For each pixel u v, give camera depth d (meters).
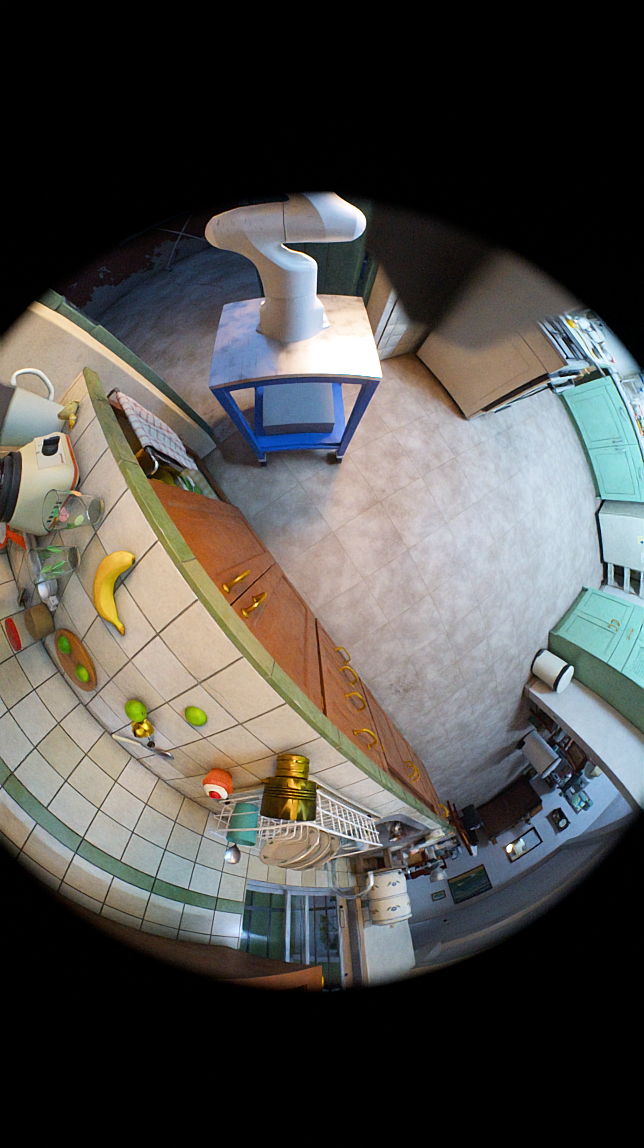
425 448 1.032
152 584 0.304
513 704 1.556
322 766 0.408
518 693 1.519
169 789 0.450
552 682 1.132
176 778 0.446
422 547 1.178
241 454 1.047
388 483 1.092
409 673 1.384
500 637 1.340
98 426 0.226
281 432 0.811
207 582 0.339
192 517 0.476
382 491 1.104
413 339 0.680
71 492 0.191
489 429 0.964
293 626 0.708
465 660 1.376
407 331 0.597
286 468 1.073
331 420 0.732
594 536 1.102
